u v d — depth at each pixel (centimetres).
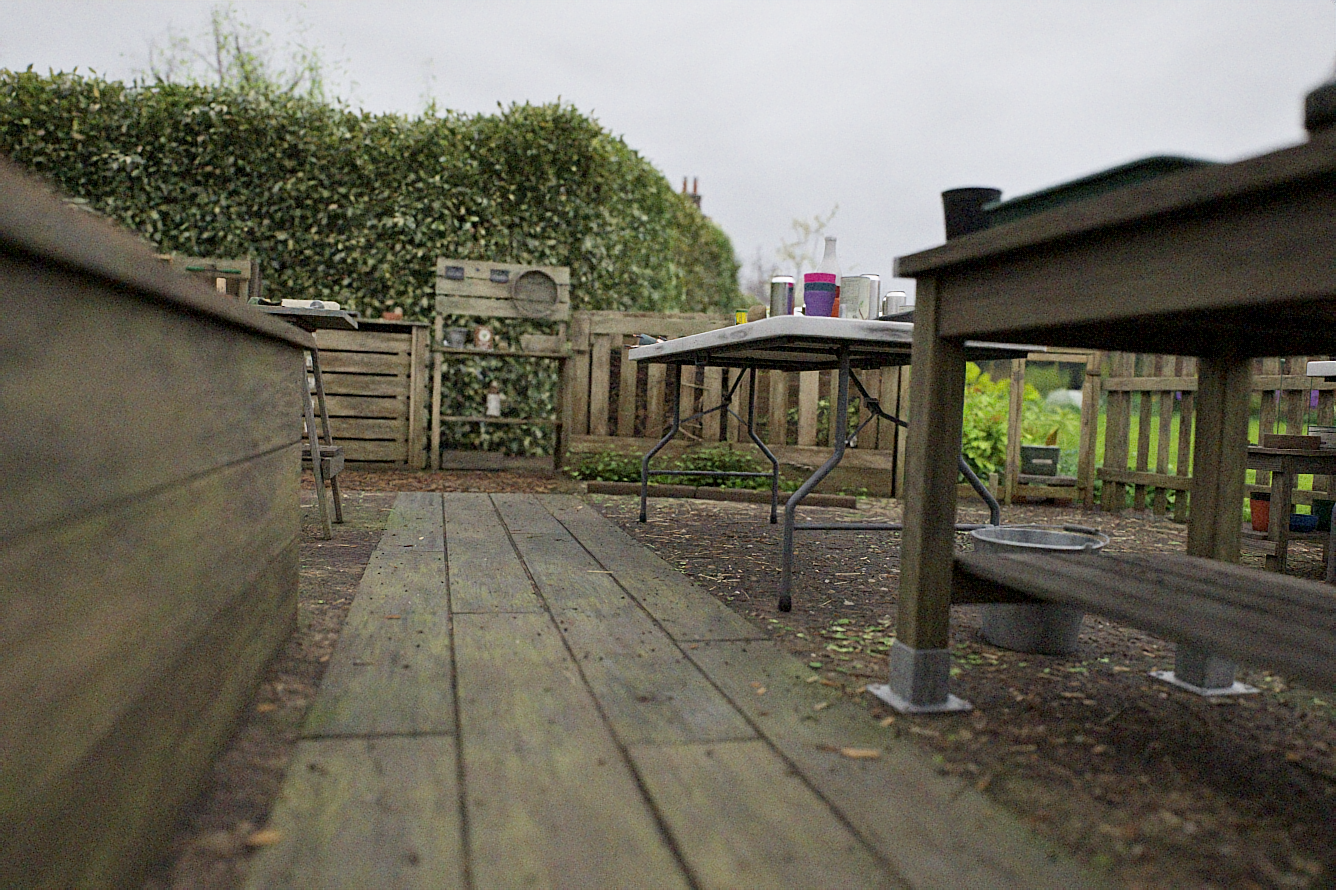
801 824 111.2
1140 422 493.8
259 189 699.6
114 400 79.4
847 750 135.0
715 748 134.9
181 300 91.9
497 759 127.2
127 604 83.8
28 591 62.7
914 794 121.4
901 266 160.9
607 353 572.5
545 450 797.8
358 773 120.6
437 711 145.7
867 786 123.3
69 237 62.7
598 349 573.5
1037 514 485.0
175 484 100.0
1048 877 100.4
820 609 233.7
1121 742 143.7
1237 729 152.3
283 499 170.9
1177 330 171.8
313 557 270.9
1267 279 93.0
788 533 227.9
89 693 74.7
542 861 99.5
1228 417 171.8
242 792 113.1
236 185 691.7
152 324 89.4
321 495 303.5
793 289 235.8
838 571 289.2
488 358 748.2
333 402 577.9
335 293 710.2
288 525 177.8
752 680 169.6
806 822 111.8
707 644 193.2
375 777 119.6
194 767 109.7
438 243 718.8
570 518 390.1
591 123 816.8
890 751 136.7
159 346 91.9
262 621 152.8
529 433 781.3
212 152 681.4
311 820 106.6
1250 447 311.9
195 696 109.5
